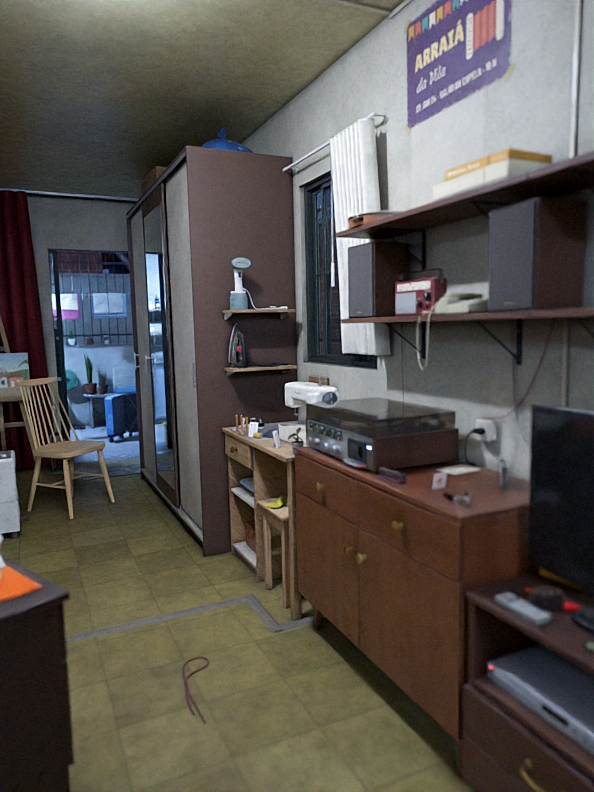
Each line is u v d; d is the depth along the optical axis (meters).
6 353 5.037
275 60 2.845
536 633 1.352
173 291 3.757
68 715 1.658
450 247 2.212
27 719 1.566
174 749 1.852
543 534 1.547
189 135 3.914
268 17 2.452
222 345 3.316
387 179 2.549
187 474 3.768
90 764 1.798
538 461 1.545
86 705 2.079
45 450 4.236
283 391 3.504
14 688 1.534
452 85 2.140
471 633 1.571
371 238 2.519
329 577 2.278
